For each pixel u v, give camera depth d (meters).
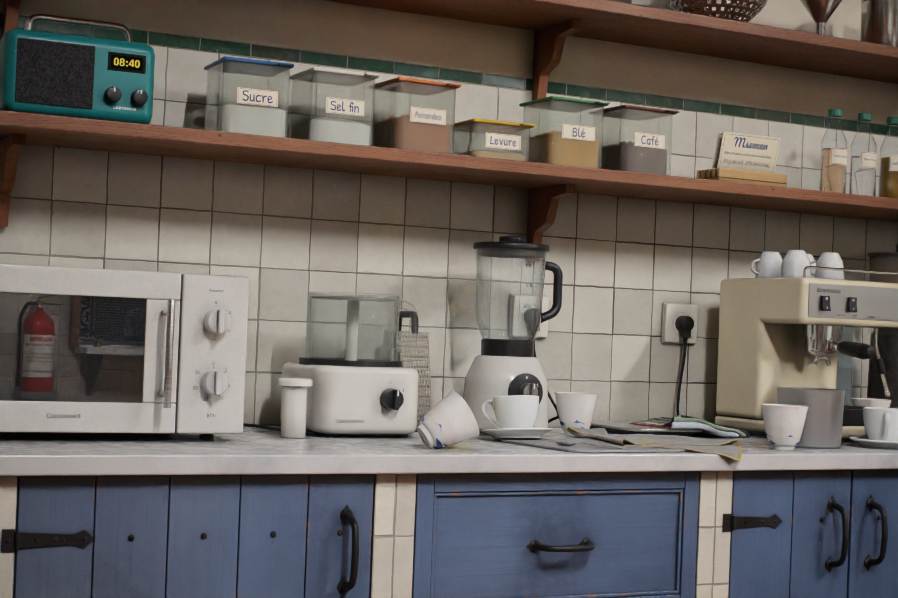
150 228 2.795
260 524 2.265
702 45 3.243
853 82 3.556
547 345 3.178
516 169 2.856
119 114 2.612
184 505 2.212
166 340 2.353
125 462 2.147
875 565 2.808
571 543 2.519
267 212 2.898
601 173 2.941
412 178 3.036
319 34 2.949
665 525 2.604
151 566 2.190
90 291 2.339
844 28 3.544
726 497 2.652
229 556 2.243
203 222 2.841
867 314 3.094
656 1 3.304
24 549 2.109
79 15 2.738
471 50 3.099
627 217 3.267
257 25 2.891
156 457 2.168
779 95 3.457
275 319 2.906
